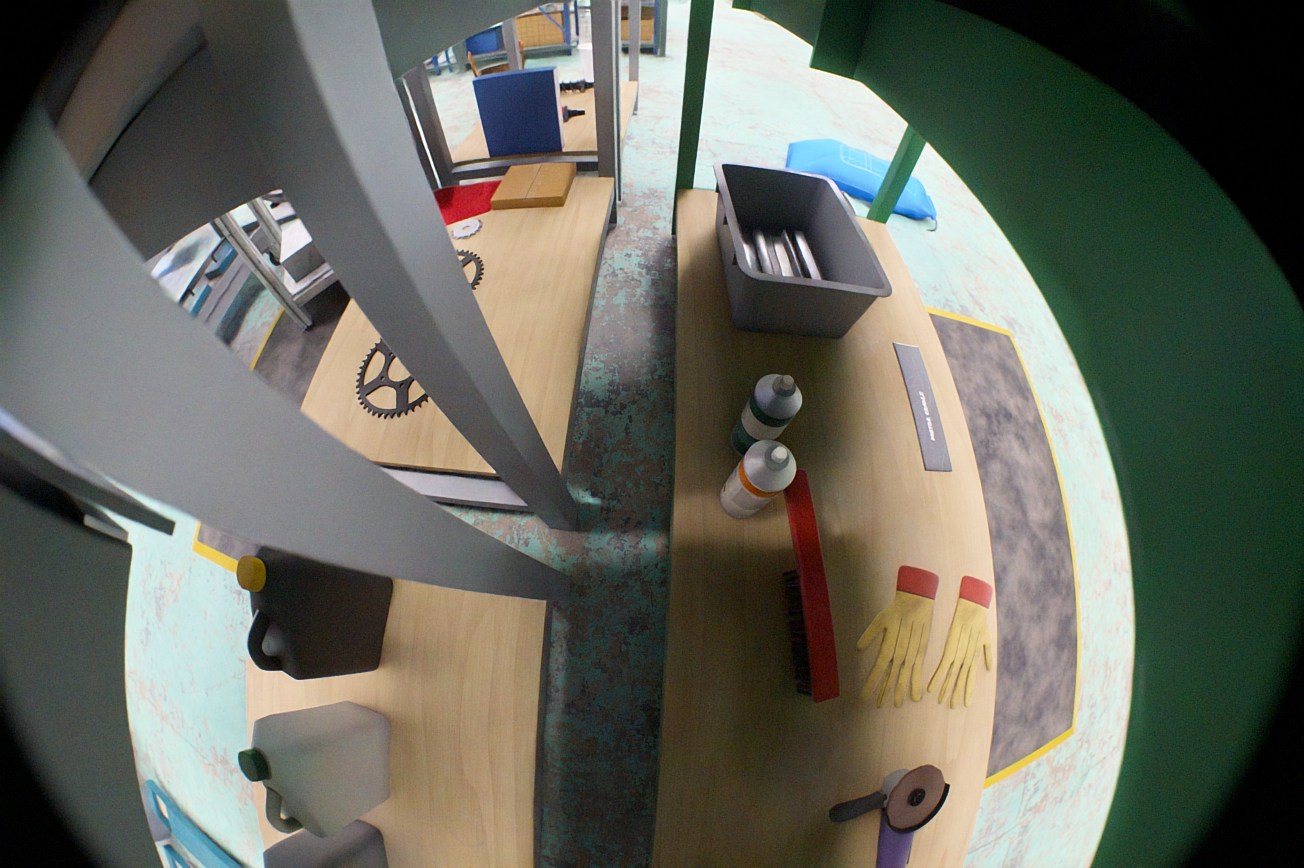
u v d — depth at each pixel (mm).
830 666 442
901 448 654
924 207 1252
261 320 1055
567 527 733
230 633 608
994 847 366
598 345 975
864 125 1833
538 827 412
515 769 431
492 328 748
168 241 147
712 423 668
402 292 181
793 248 866
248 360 976
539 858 389
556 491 574
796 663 501
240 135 106
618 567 758
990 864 336
